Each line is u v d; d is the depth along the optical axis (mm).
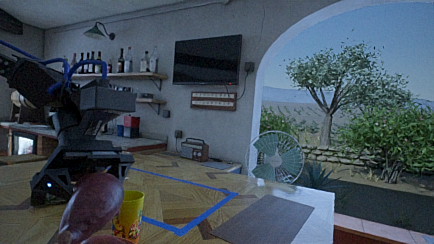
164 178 1188
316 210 915
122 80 2780
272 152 1538
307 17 1812
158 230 671
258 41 1978
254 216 809
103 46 2945
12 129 2982
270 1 1929
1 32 3154
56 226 652
